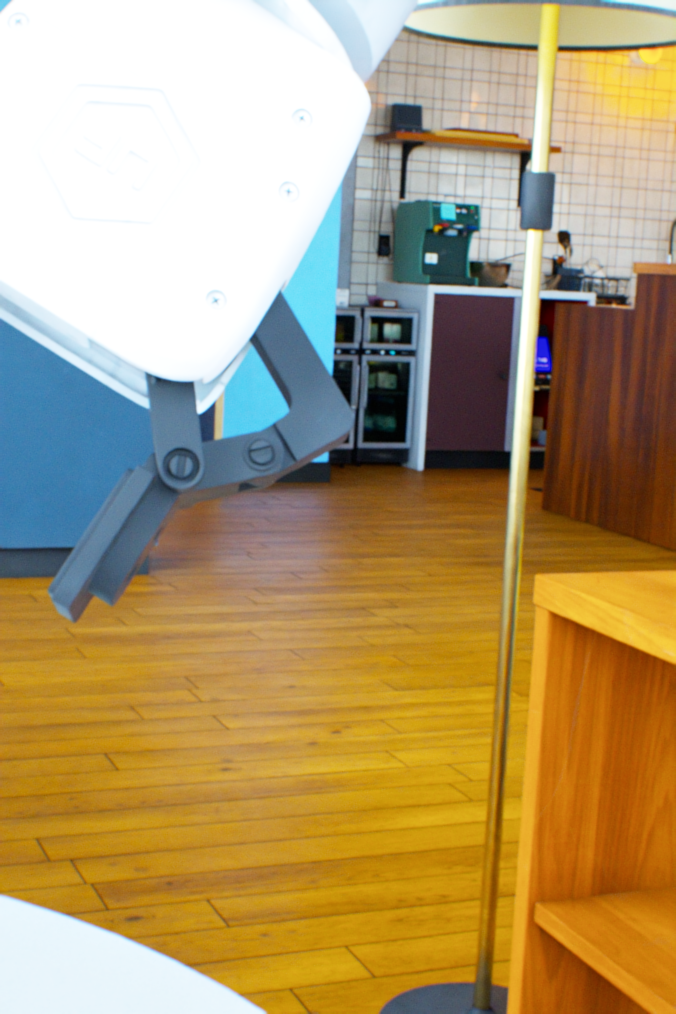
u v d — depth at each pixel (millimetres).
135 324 403
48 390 4983
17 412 4958
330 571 5458
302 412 426
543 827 1604
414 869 2780
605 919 1579
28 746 3356
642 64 9213
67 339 449
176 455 415
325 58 425
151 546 425
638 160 9304
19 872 2673
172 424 414
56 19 418
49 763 3252
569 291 8886
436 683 4045
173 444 413
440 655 4343
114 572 411
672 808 1660
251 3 424
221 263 409
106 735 3461
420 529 6448
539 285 2017
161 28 418
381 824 2997
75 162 410
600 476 6716
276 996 2270
